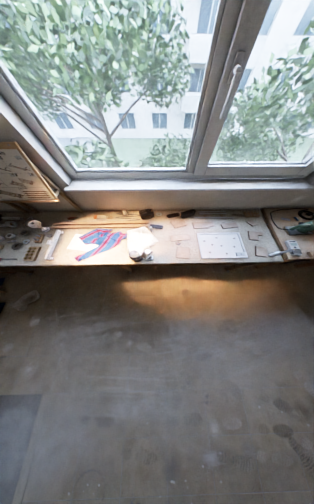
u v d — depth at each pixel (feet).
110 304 4.799
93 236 3.285
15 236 3.279
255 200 3.386
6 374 3.895
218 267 5.483
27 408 3.598
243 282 5.200
